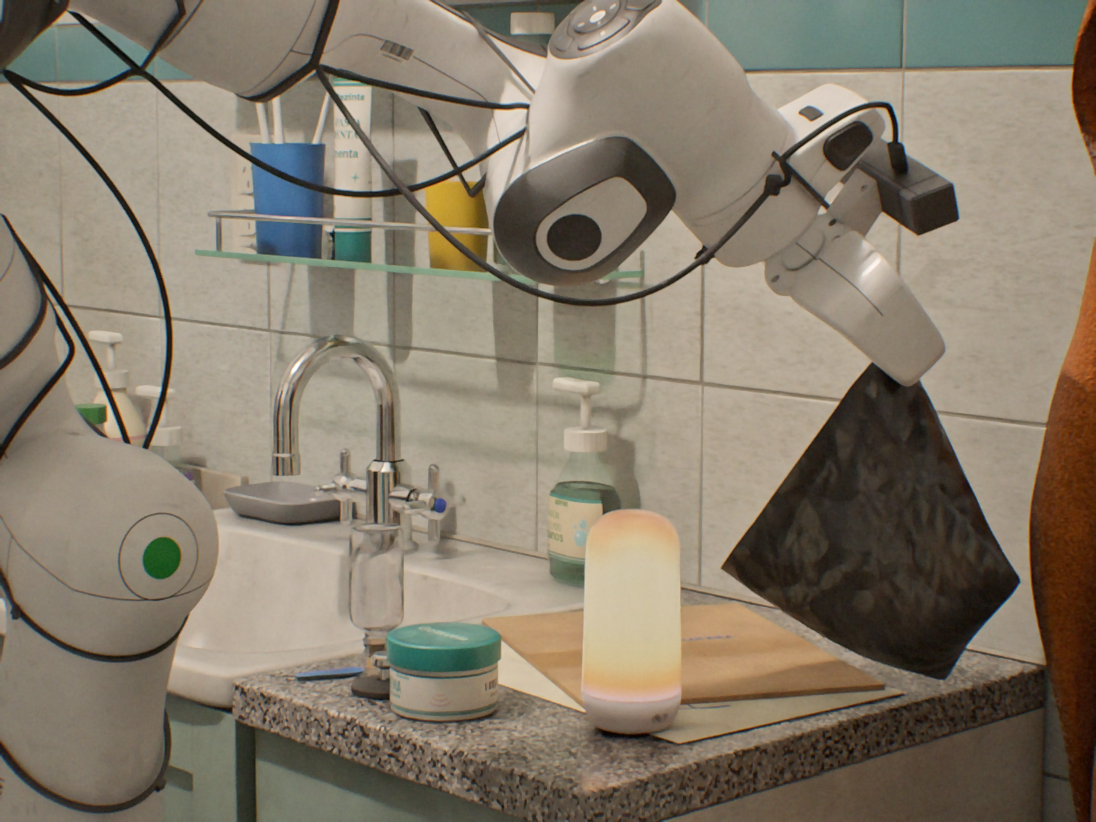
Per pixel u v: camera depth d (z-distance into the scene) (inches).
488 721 58.37
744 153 52.53
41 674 50.64
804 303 53.72
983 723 62.63
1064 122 62.70
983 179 64.86
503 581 75.85
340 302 87.60
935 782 61.31
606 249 52.69
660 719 56.75
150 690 52.04
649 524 56.40
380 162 48.56
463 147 81.50
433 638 58.79
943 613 56.82
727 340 72.73
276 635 83.73
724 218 53.19
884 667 64.21
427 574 77.62
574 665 63.42
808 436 70.53
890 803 60.03
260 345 91.76
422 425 84.51
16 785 51.72
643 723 56.65
